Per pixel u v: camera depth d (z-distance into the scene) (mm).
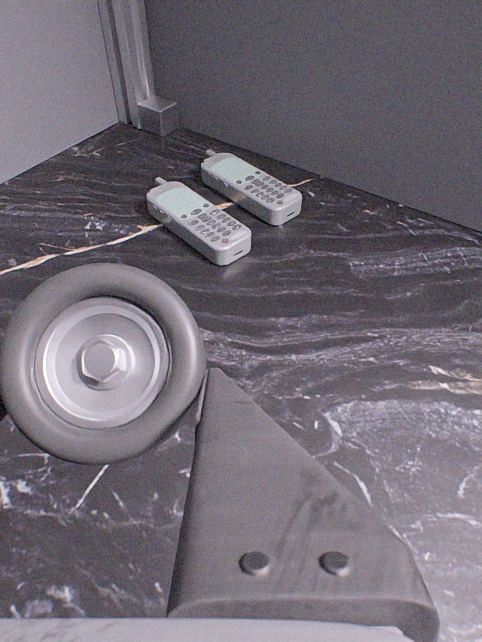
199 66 596
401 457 340
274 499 90
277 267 476
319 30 486
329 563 73
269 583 71
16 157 572
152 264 476
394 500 319
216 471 99
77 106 613
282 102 561
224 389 142
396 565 75
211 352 402
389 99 489
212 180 559
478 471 334
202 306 438
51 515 309
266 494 91
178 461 336
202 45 575
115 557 292
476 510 315
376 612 69
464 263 484
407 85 471
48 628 59
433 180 514
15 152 568
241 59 557
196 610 69
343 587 70
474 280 467
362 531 81
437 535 304
